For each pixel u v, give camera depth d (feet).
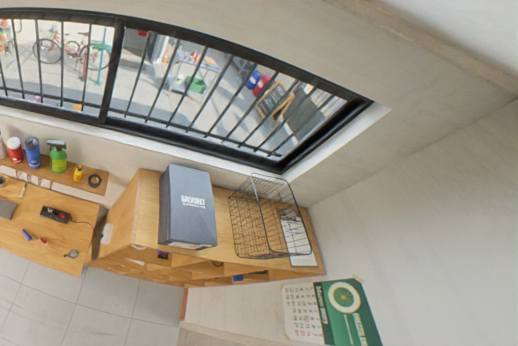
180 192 2.177
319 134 1.295
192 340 3.479
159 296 4.732
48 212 4.313
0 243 4.083
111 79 2.337
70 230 4.171
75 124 3.093
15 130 3.606
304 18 0.715
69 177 3.461
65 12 1.934
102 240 3.423
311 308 1.049
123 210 3.147
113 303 4.885
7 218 4.474
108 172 3.445
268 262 1.512
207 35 1.433
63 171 3.479
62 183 3.399
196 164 2.439
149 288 4.988
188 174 2.325
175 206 2.068
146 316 4.391
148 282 5.130
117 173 3.387
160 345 3.657
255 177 2.046
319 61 0.799
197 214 1.940
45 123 3.160
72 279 5.607
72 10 1.876
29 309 5.042
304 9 0.680
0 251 6.443
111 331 4.283
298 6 0.699
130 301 4.829
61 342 4.245
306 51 0.838
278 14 0.834
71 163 3.652
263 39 1.031
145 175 2.833
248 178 2.121
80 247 3.887
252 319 1.936
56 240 4.048
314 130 1.333
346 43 0.573
